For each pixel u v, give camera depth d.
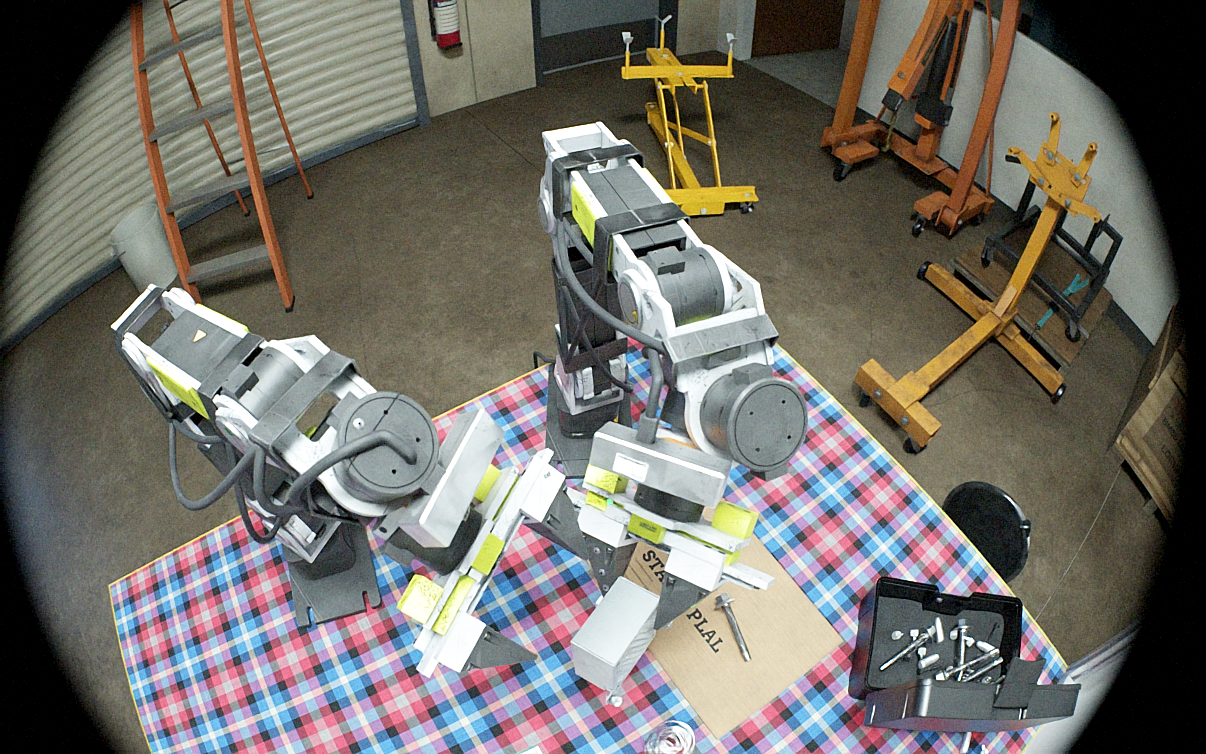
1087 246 2.021
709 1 3.574
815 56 3.992
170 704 0.612
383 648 0.705
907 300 2.183
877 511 0.816
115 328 0.442
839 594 0.740
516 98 3.326
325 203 2.675
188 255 2.503
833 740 0.613
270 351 0.396
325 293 2.247
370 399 0.341
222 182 1.862
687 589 0.454
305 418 1.861
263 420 0.337
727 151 2.880
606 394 0.852
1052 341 1.867
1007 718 0.418
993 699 0.429
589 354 0.718
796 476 0.860
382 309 2.175
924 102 2.247
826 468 0.866
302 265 2.372
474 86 3.228
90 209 2.179
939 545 0.772
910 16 2.449
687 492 0.385
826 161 2.858
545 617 0.737
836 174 2.680
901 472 0.856
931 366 1.741
